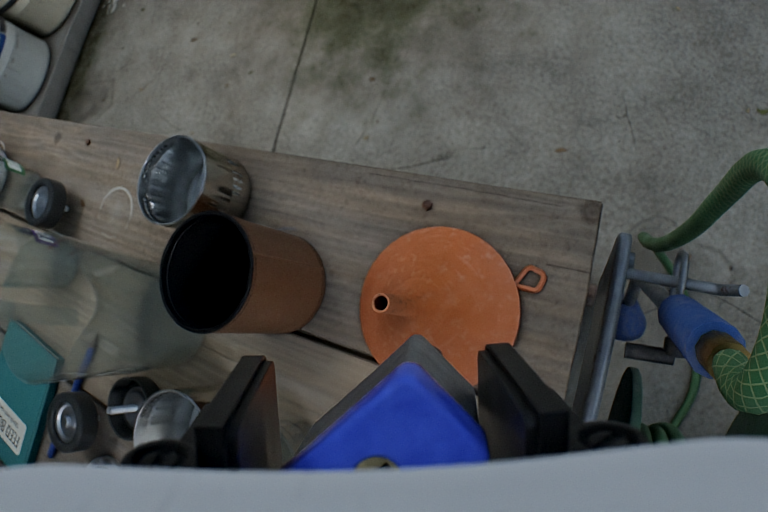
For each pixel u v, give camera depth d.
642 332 0.665
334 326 0.395
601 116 1.130
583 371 0.576
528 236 0.345
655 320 0.955
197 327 0.336
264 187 0.467
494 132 1.250
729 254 0.918
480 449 0.083
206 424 0.080
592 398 0.341
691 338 0.235
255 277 0.324
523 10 1.302
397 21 1.486
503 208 0.359
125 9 2.216
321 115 1.519
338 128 1.477
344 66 1.531
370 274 0.383
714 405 0.853
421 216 0.388
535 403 0.078
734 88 0.994
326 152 1.473
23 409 0.529
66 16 2.252
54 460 0.500
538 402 0.078
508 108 1.249
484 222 0.363
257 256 0.330
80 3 2.259
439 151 1.307
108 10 2.289
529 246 0.342
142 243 0.523
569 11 1.238
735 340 0.209
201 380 0.440
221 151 0.506
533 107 1.218
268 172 0.470
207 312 0.378
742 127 0.967
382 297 0.274
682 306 0.289
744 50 1.002
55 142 0.662
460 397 0.102
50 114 2.212
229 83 1.745
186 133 1.776
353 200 0.420
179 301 0.361
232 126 1.679
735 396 0.168
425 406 0.086
